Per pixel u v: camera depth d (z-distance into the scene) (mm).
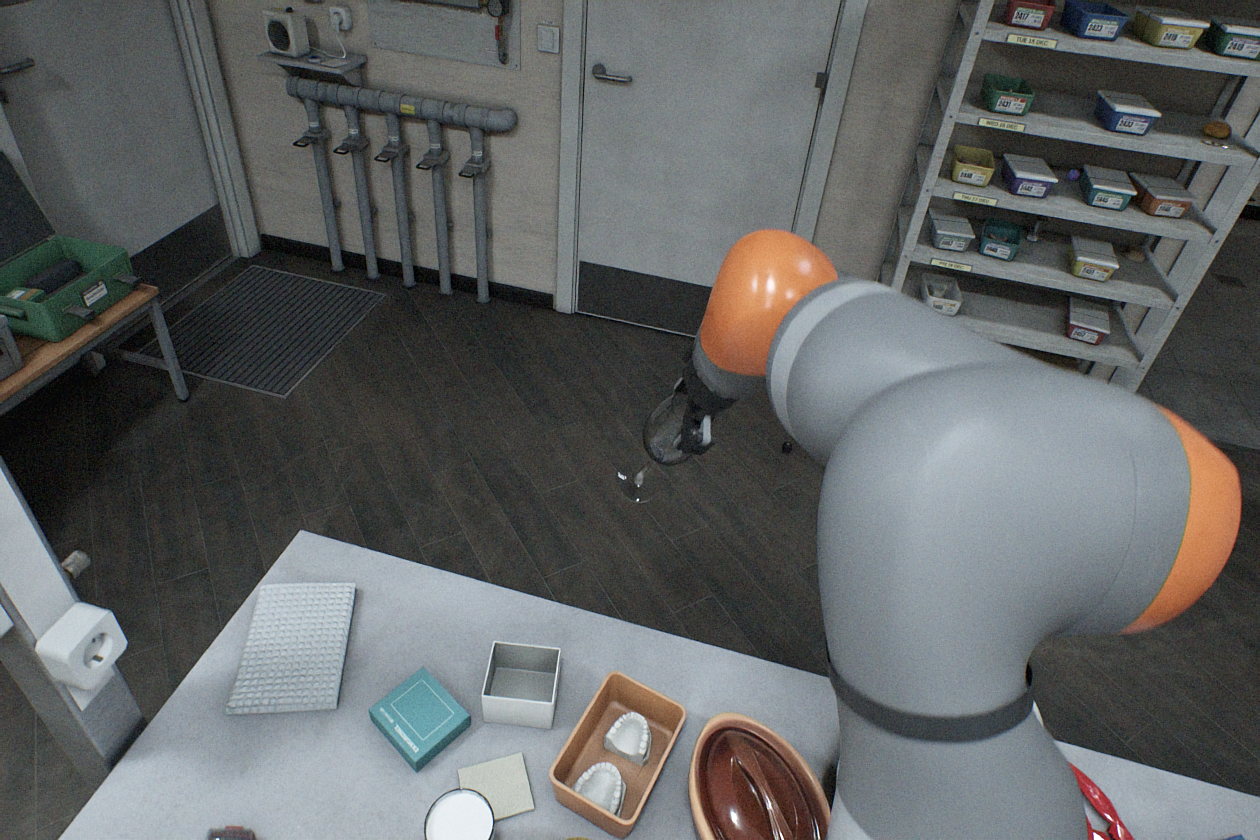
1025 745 377
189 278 3493
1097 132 2245
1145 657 2314
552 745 1068
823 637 2291
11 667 896
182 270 3441
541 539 2506
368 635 1181
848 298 560
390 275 3702
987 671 363
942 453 353
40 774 1832
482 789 1009
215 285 3531
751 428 3015
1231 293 4197
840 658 409
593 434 2921
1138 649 2335
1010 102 2287
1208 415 3301
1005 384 369
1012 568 350
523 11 2857
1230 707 2202
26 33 2555
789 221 3043
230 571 2321
